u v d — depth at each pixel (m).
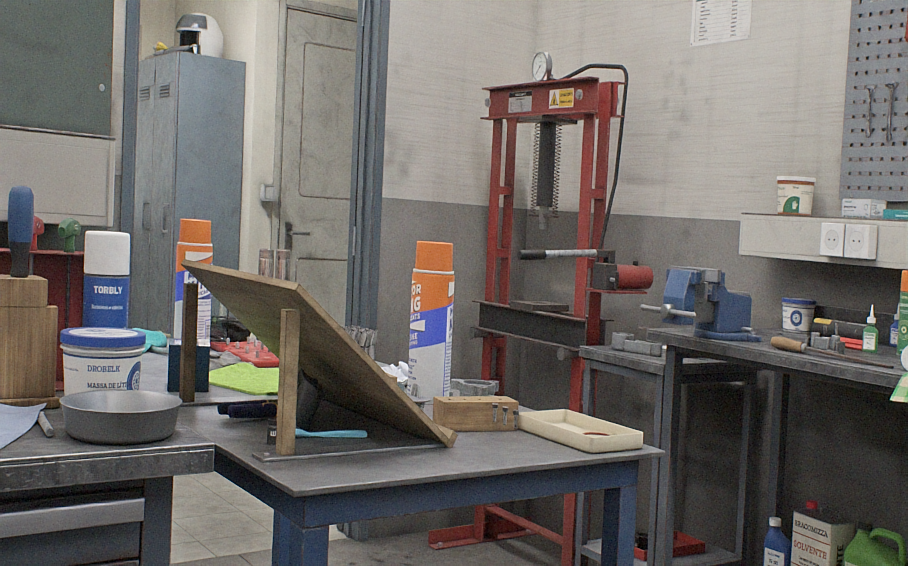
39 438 1.258
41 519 1.209
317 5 6.065
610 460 1.612
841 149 3.489
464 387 1.875
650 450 1.677
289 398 1.444
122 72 3.729
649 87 4.229
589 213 3.984
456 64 4.586
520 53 4.795
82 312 1.647
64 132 1.645
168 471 1.264
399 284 4.480
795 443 3.624
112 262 1.478
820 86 3.560
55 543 1.249
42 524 1.210
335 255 6.245
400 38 4.408
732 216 3.866
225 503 4.853
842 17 3.494
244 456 1.441
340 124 6.211
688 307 2.982
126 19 3.719
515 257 4.852
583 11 4.570
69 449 1.215
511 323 4.359
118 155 3.738
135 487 1.312
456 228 4.641
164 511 1.326
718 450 3.906
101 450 1.220
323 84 6.127
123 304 1.497
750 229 3.574
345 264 6.289
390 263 4.447
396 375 2.179
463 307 4.691
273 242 5.990
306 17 6.036
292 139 6.031
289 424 1.446
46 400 1.426
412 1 4.432
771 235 3.501
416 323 1.944
